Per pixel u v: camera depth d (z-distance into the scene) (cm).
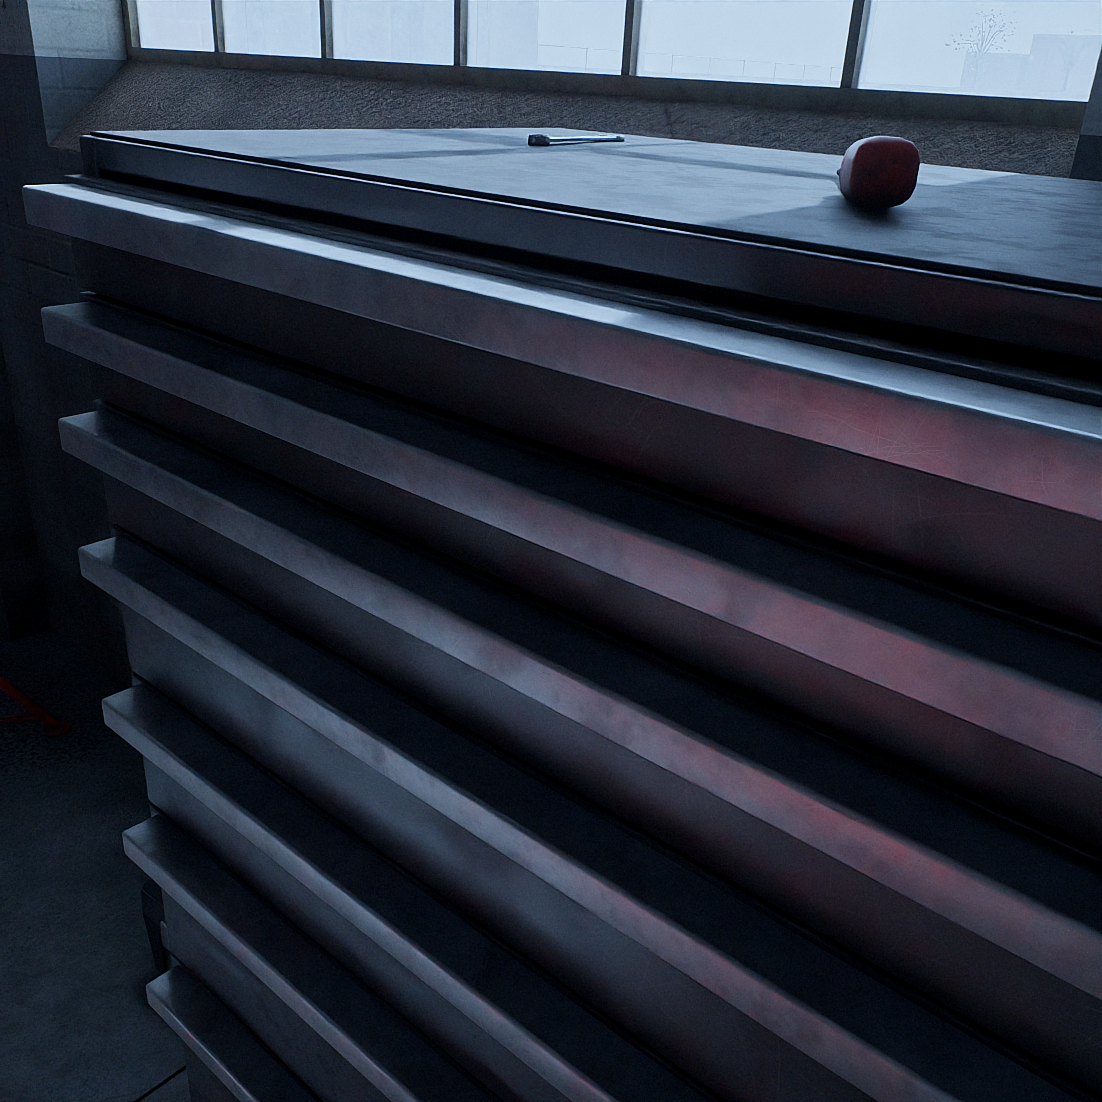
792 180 63.1
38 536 256.9
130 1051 157.3
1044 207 55.8
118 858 194.5
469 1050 68.2
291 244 51.8
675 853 50.3
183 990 96.7
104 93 199.7
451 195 50.0
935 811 38.7
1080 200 60.6
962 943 40.8
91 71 199.3
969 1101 39.2
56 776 215.3
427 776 56.1
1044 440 30.1
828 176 67.2
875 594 37.2
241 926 80.6
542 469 47.1
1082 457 29.5
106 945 175.6
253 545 61.1
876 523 38.1
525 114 139.3
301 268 50.6
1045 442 30.1
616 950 55.1
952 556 36.5
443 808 55.9
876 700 40.2
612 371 39.8
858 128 112.6
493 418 49.7
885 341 37.0
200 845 88.0
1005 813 38.2
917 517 37.0
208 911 82.0
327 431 53.0
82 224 63.5
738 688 45.1
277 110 168.0
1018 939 35.3
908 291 36.7
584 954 57.1
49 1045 157.6
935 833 37.6
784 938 46.1
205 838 86.6
